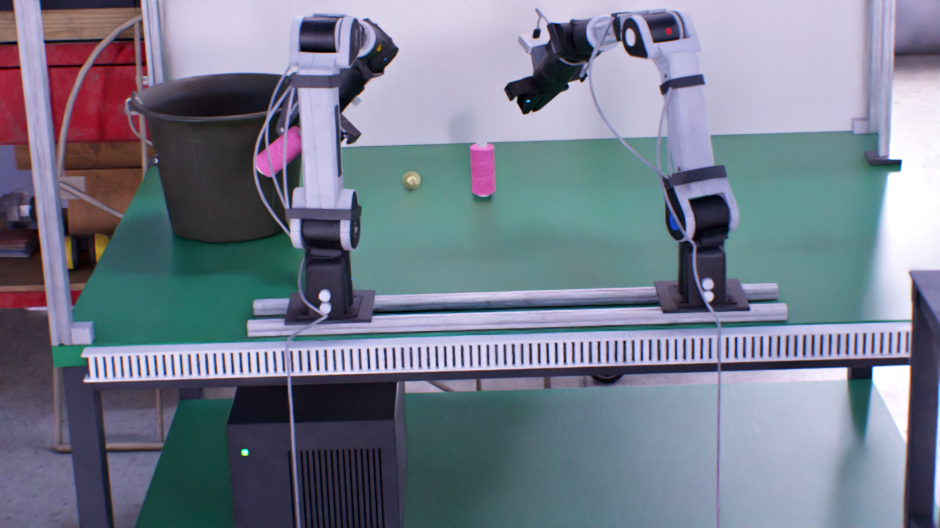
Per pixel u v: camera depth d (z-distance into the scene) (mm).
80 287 4533
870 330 2832
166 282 3130
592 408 3867
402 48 3799
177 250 3283
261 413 3254
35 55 2735
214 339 2881
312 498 3258
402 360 2854
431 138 3858
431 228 3349
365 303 2929
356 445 3226
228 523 3440
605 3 3769
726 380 4577
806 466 3580
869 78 3804
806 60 3805
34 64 2739
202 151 3235
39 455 4307
